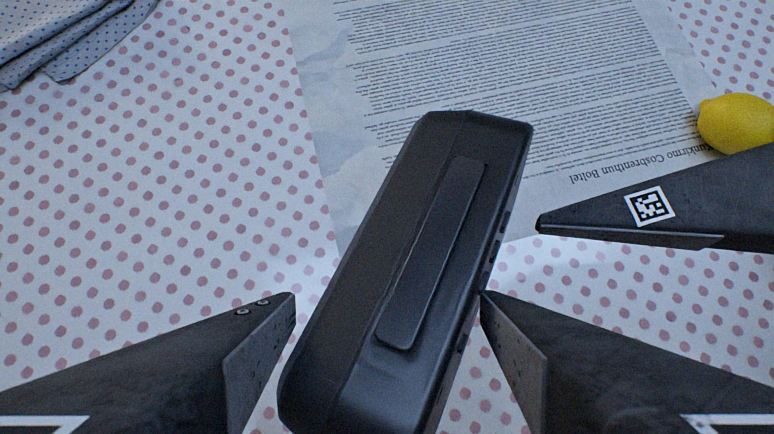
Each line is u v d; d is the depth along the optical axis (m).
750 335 0.346
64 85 0.400
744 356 0.340
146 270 0.346
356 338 0.117
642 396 0.064
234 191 0.371
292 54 0.420
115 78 0.405
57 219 0.358
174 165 0.377
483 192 0.137
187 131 0.389
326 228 0.363
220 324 0.105
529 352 0.090
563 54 0.431
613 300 0.351
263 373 0.106
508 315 0.113
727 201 0.140
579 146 0.397
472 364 0.331
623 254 0.364
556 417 0.078
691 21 0.451
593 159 0.393
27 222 0.356
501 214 0.134
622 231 0.150
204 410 0.075
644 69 0.428
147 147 0.382
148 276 0.345
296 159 0.383
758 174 0.140
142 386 0.070
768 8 0.460
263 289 0.345
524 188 0.381
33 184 0.367
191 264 0.349
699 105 0.396
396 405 0.107
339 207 0.369
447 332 0.115
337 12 0.439
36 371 0.319
